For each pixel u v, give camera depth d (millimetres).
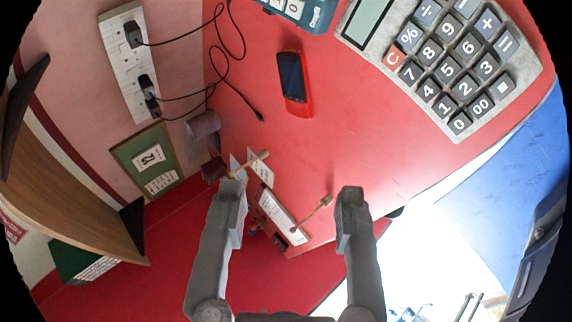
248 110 533
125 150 606
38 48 216
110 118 496
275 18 315
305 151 444
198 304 93
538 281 122
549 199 188
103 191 661
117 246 567
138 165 685
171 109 650
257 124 534
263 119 502
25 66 207
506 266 314
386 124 274
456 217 399
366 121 297
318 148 408
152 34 418
